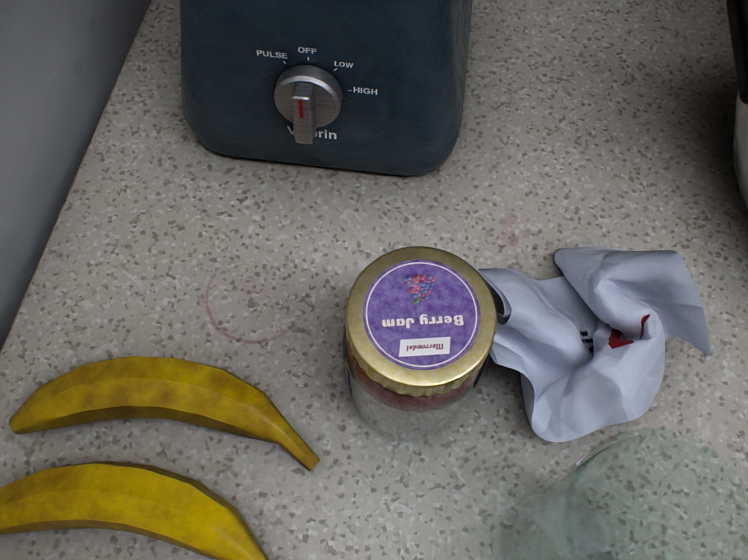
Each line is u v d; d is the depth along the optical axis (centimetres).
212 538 35.4
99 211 45.6
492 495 38.8
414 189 46.5
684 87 50.1
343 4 35.4
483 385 41.3
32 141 44.8
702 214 46.0
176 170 46.9
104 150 47.4
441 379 29.9
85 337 42.2
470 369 30.1
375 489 38.9
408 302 31.2
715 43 51.8
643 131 48.6
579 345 39.5
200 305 43.1
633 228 45.5
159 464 39.3
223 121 43.1
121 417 39.0
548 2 53.1
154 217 45.4
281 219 45.5
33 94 44.0
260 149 45.0
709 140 48.3
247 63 39.2
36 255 47.6
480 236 45.2
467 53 47.0
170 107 48.9
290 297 43.3
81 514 35.5
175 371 38.2
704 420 40.6
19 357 41.6
